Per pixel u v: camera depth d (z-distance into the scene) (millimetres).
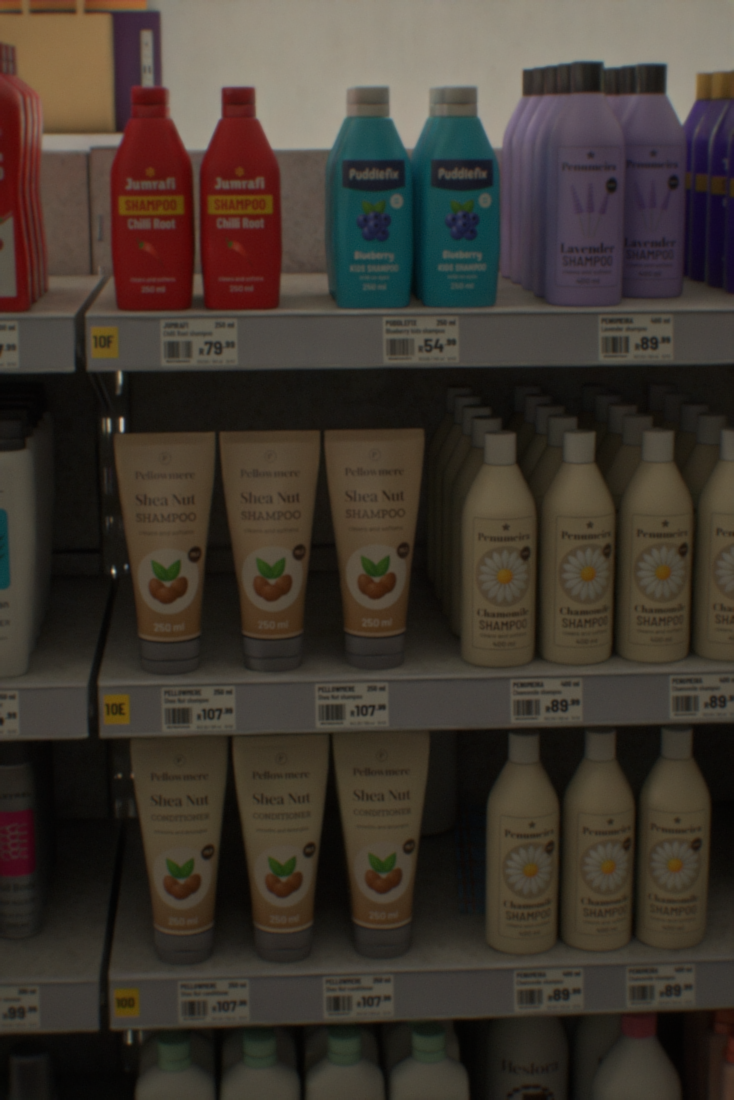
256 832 1659
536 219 1646
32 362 1523
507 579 1614
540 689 1616
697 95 1841
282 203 1906
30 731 1589
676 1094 1753
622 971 1678
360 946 1690
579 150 1546
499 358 1548
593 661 1640
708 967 1684
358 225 1544
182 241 1542
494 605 1619
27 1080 1686
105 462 1949
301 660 1638
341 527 1612
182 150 1537
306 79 4213
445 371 1954
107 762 2021
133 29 4148
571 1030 1933
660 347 1557
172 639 1606
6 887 1717
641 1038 1747
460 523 1701
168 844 1653
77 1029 1647
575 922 1698
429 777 1949
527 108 1757
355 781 1666
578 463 1618
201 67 4192
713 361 1559
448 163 1540
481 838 1955
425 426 1965
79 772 2019
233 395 1944
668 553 1622
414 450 1612
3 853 1710
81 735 1590
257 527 1601
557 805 1682
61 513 1958
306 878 1667
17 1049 1698
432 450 1896
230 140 1525
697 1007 1683
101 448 1945
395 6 4192
